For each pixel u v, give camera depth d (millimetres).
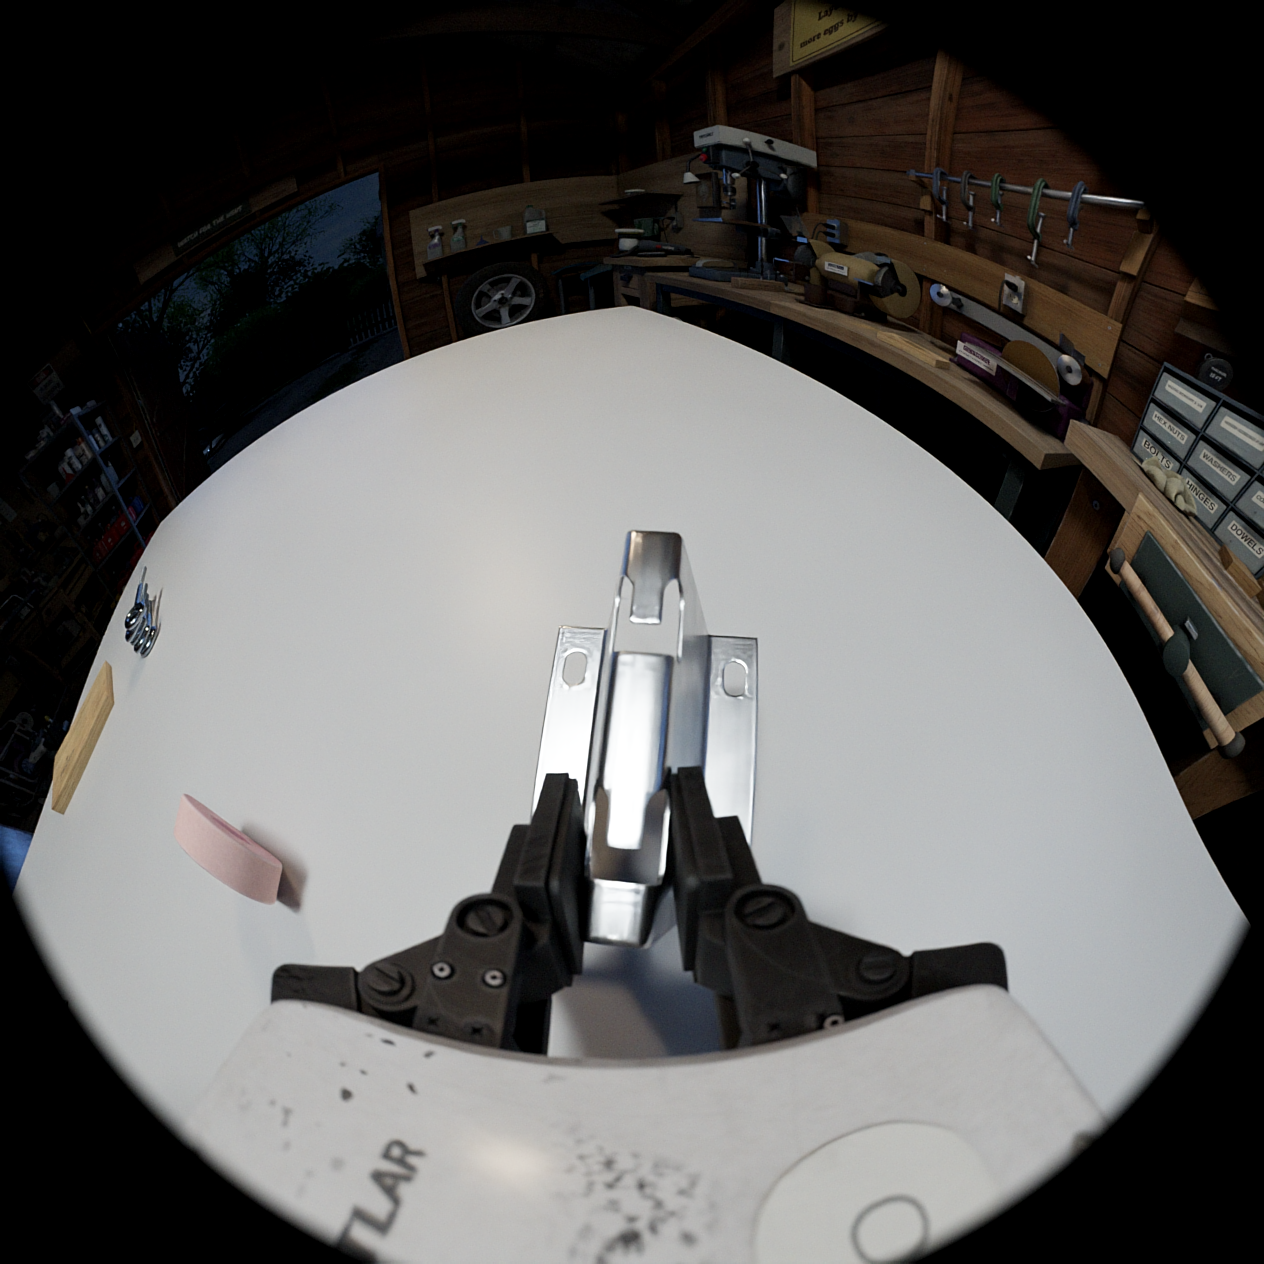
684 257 1397
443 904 156
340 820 177
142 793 159
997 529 294
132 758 177
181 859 138
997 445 516
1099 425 480
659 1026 125
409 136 801
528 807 184
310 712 215
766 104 535
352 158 749
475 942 53
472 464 360
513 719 211
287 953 125
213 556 344
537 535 291
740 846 83
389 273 1716
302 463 442
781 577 259
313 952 130
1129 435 386
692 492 313
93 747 169
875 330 716
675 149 1162
